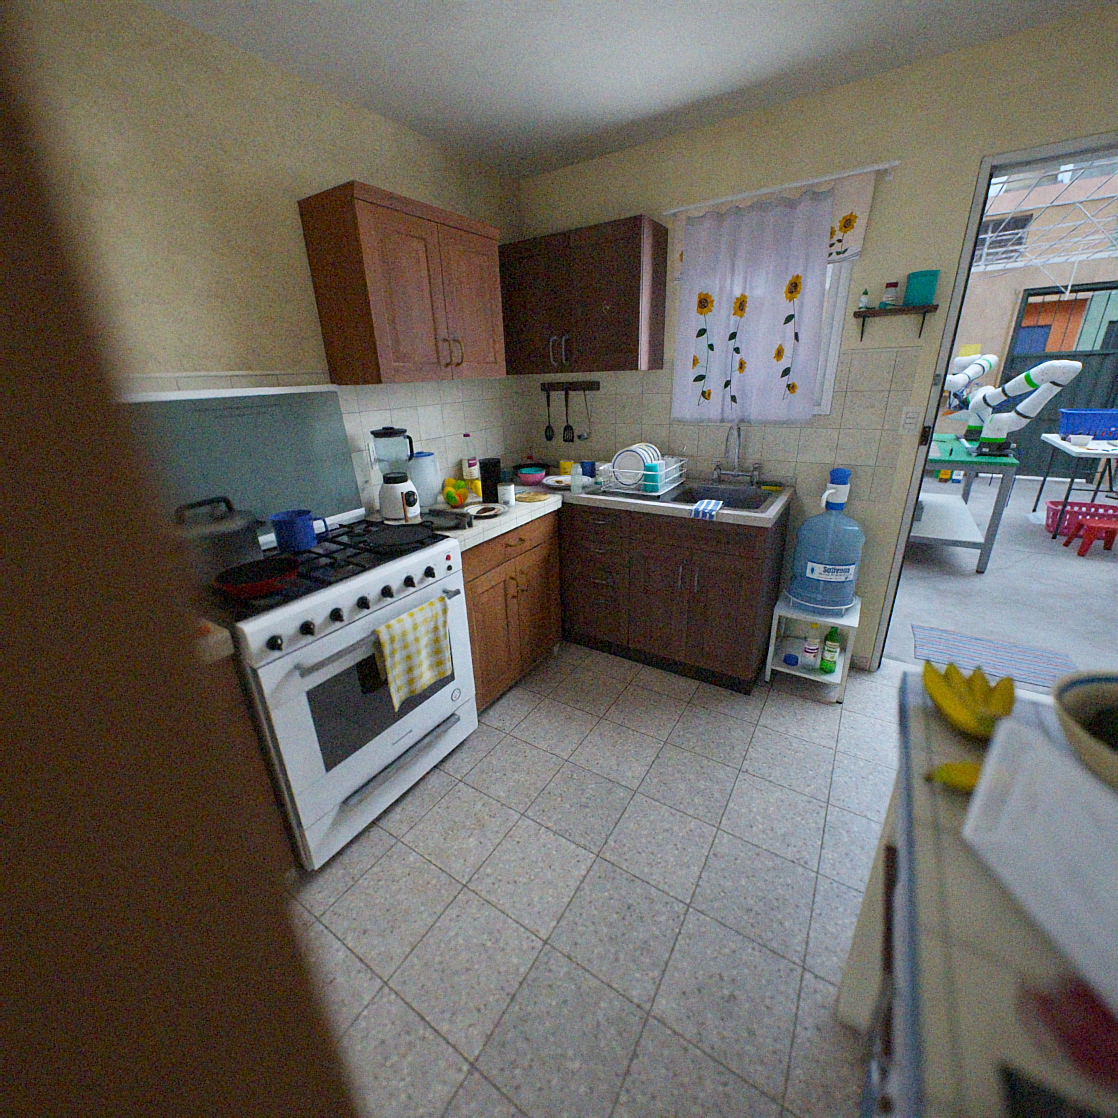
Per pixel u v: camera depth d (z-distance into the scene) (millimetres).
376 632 1464
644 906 1419
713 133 2120
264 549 1714
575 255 2308
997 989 448
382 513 2092
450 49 1565
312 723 1399
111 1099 139
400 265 1771
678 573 2239
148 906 139
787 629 2618
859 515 2268
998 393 3379
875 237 1938
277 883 173
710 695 2317
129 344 1414
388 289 1749
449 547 1753
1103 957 468
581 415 2892
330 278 1759
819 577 2132
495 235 2137
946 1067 400
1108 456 3702
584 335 2401
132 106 1340
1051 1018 426
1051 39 1562
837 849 1562
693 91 1859
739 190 2132
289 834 1513
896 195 1868
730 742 2024
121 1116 142
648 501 2219
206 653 142
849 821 1656
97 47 1267
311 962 192
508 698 2354
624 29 1505
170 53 1388
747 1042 1126
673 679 2447
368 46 1535
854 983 1101
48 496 109
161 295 1457
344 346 1831
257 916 168
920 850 577
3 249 98
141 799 133
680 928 1360
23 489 105
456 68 1662
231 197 1565
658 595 2334
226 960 161
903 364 2013
